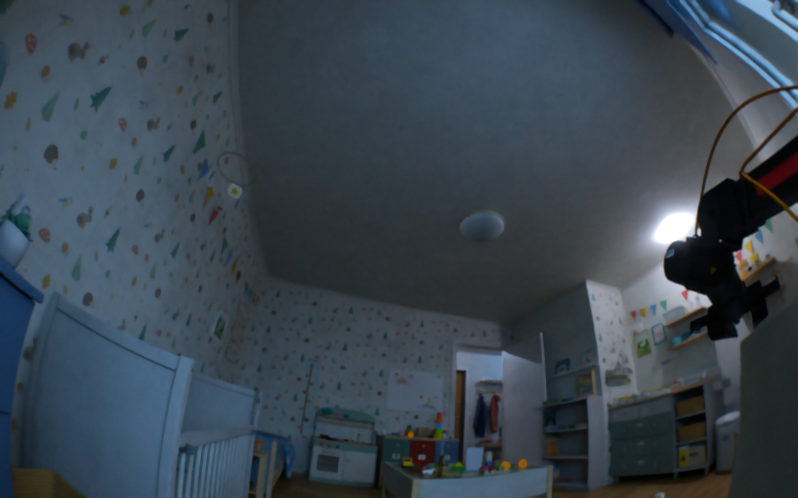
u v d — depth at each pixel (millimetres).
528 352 3802
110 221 788
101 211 720
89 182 617
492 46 1312
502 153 1924
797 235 967
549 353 3630
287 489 1958
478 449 1958
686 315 2175
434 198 2371
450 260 3134
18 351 158
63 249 526
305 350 3578
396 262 3258
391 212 2561
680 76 1103
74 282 596
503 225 2516
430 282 3589
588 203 2205
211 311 2090
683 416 1552
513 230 2618
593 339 2936
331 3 1159
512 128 1743
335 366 3593
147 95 805
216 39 1130
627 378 2740
